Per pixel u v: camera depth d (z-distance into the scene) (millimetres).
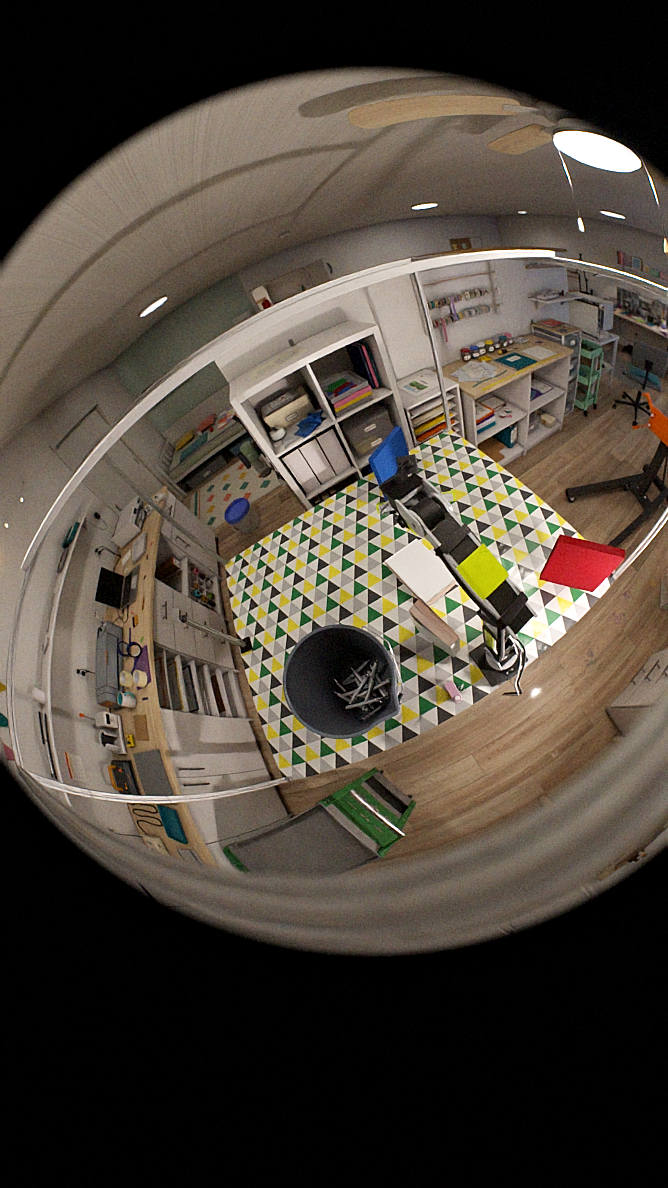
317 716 621
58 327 480
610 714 902
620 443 1988
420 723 693
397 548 1111
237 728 1325
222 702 1465
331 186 850
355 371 1573
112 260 420
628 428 2047
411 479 524
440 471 1288
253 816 784
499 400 2095
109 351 1891
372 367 1386
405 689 777
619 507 1668
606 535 1598
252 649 1009
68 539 1201
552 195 980
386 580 1041
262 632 1047
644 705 605
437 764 1129
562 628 723
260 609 1120
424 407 1657
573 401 2283
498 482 1150
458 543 466
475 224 3220
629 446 1930
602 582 675
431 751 1193
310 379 1260
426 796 1003
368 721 651
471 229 3300
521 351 1753
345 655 837
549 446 2251
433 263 323
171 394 3470
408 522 517
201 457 3520
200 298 2744
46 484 1179
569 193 761
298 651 695
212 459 3759
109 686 871
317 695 717
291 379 1504
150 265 768
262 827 745
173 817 453
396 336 1584
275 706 835
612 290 2421
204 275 1867
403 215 2553
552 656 1308
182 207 407
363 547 1162
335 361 1545
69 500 1442
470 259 332
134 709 876
